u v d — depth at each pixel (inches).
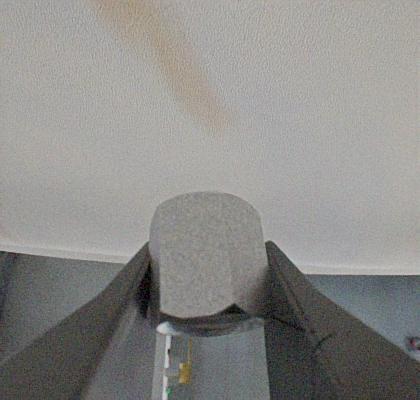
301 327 2.27
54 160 7.59
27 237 10.19
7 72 5.44
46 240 10.29
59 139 6.99
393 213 9.19
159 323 2.69
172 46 5.15
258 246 3.11
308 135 6.79
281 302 2.80
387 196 8.56
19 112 6.28
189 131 6.78
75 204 8.94
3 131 6.73
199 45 5.13
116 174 8.01
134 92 5.94
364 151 7.13
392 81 5.52
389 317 96.33
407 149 7.00
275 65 5.41
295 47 5.10
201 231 2.85
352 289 100.08
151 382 3.15
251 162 7.58
